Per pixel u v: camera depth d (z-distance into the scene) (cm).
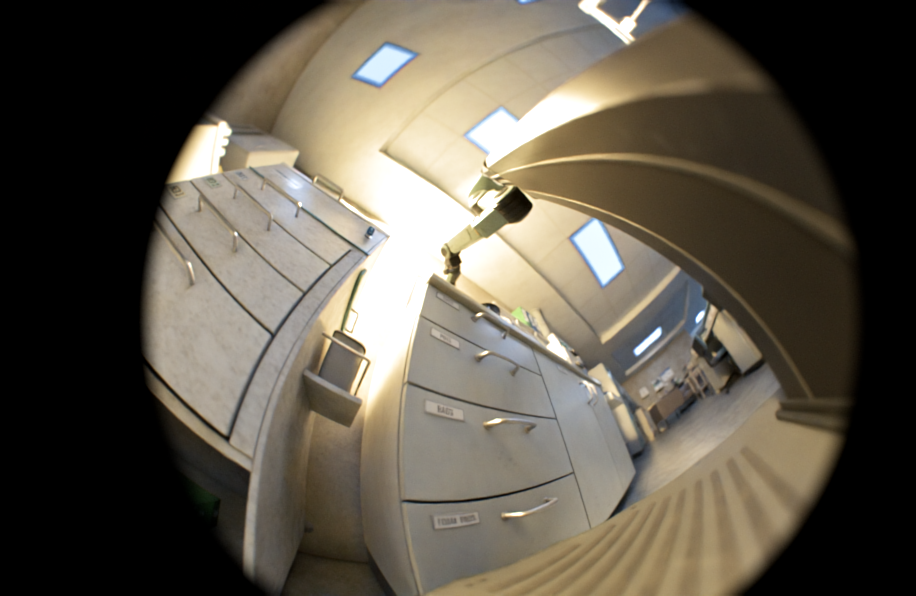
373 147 93.2
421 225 167.8
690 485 6.5
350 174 102.7
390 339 60.8
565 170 18.9
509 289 241.3
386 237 46.2
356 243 33.6
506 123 117.3
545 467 34.6
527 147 18.1
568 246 230.3
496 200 44.8
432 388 30.6
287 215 15.0
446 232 179.6
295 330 13.9
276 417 6.8
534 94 89.6
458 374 37.9
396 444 20.2
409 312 51.1
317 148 57.9
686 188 5.3
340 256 27.0
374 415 38.1
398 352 40.2
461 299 58.0
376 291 98.8
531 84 78.5
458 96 84.0
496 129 121.6
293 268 15.7
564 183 24.5
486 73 63.9
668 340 472.1
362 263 33.2
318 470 22.3
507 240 213.6
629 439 193.1
